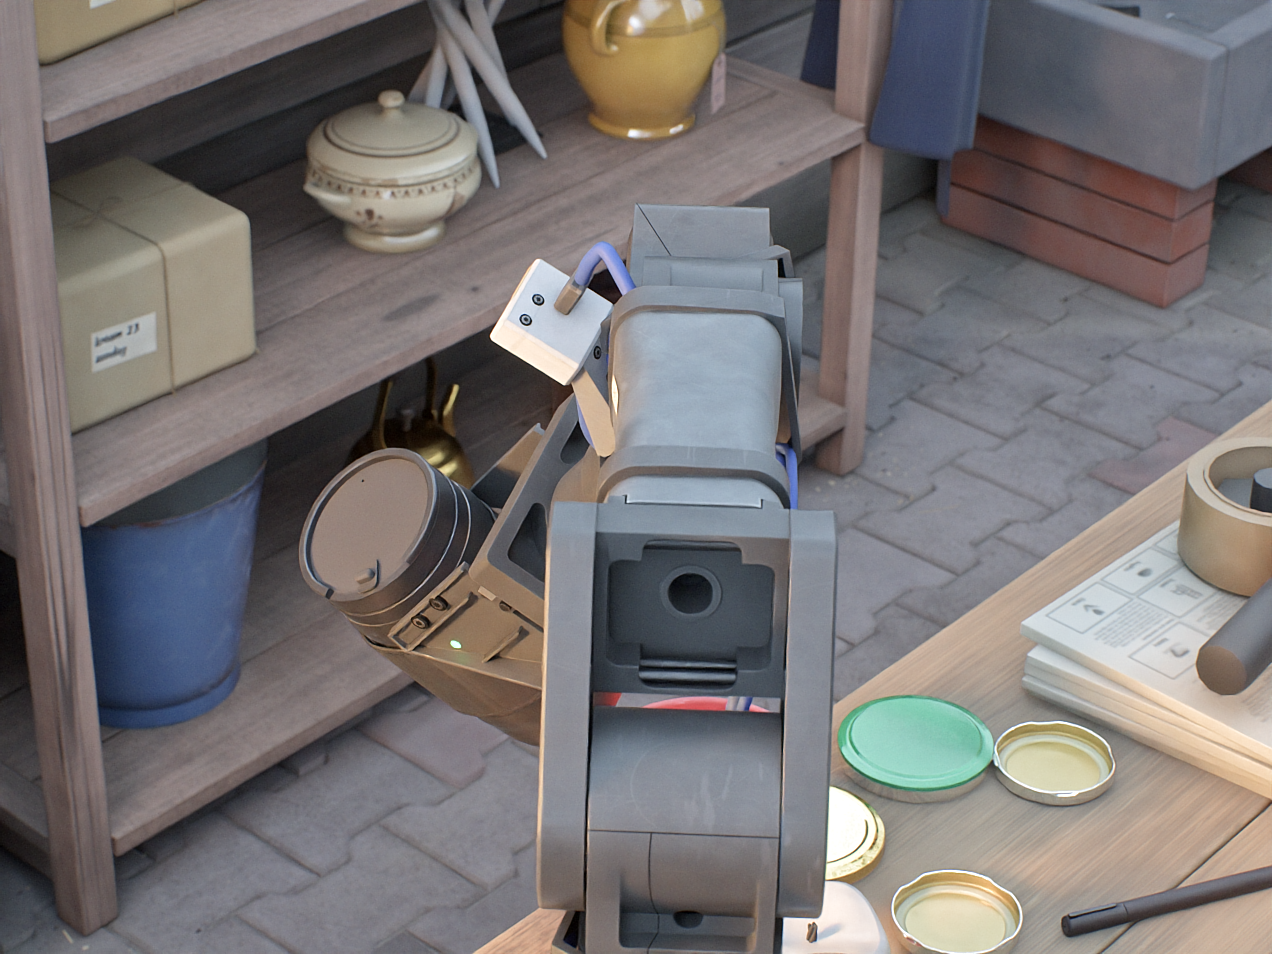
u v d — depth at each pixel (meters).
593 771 0.854
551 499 1.201
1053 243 4.079
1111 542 1.750
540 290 1.116
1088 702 1.580
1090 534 1.758
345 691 3.015
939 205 3.466
